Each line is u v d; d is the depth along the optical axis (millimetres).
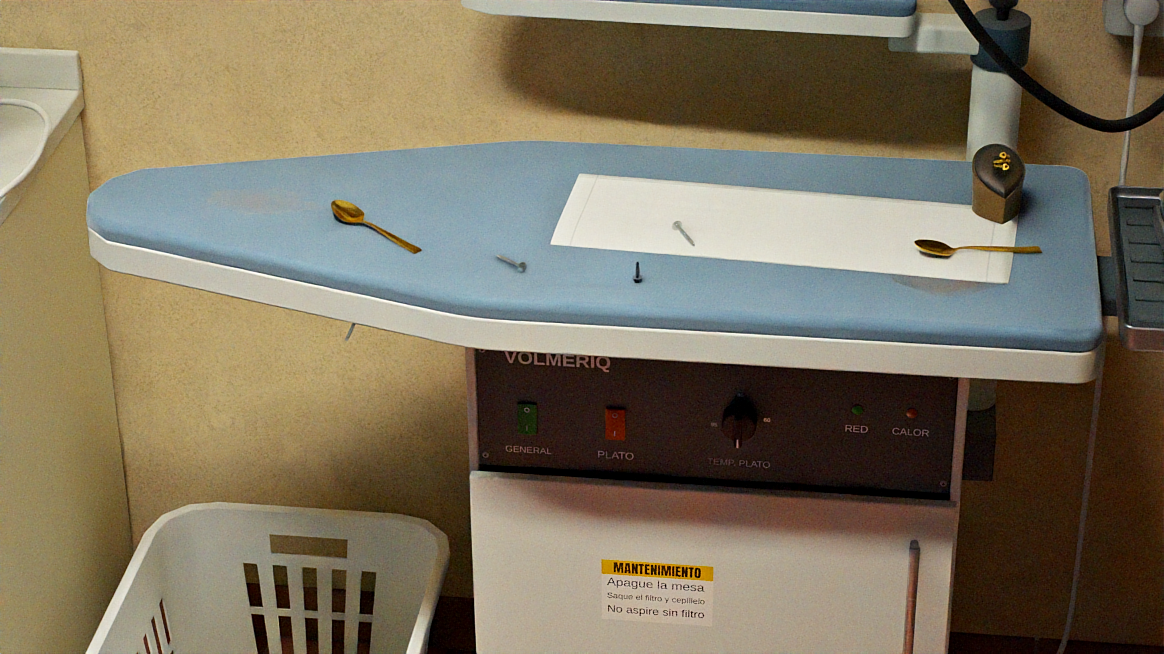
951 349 2636
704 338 2668
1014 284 2700
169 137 3281
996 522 3415
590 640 3003
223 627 3540
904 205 2854
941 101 3117
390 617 3504
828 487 3204
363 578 3599
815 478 2869
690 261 2751
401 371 3416
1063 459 3352
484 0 3003
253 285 2794
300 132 3253
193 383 3469
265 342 3420
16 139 3120
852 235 2795
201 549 3493
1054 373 2635
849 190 2893
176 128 3273
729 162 2957
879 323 2637
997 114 2991
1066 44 3058
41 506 3197
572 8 2986
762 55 3116
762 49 3112
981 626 3504
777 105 3148
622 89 3164
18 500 3109
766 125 3163
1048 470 3363
